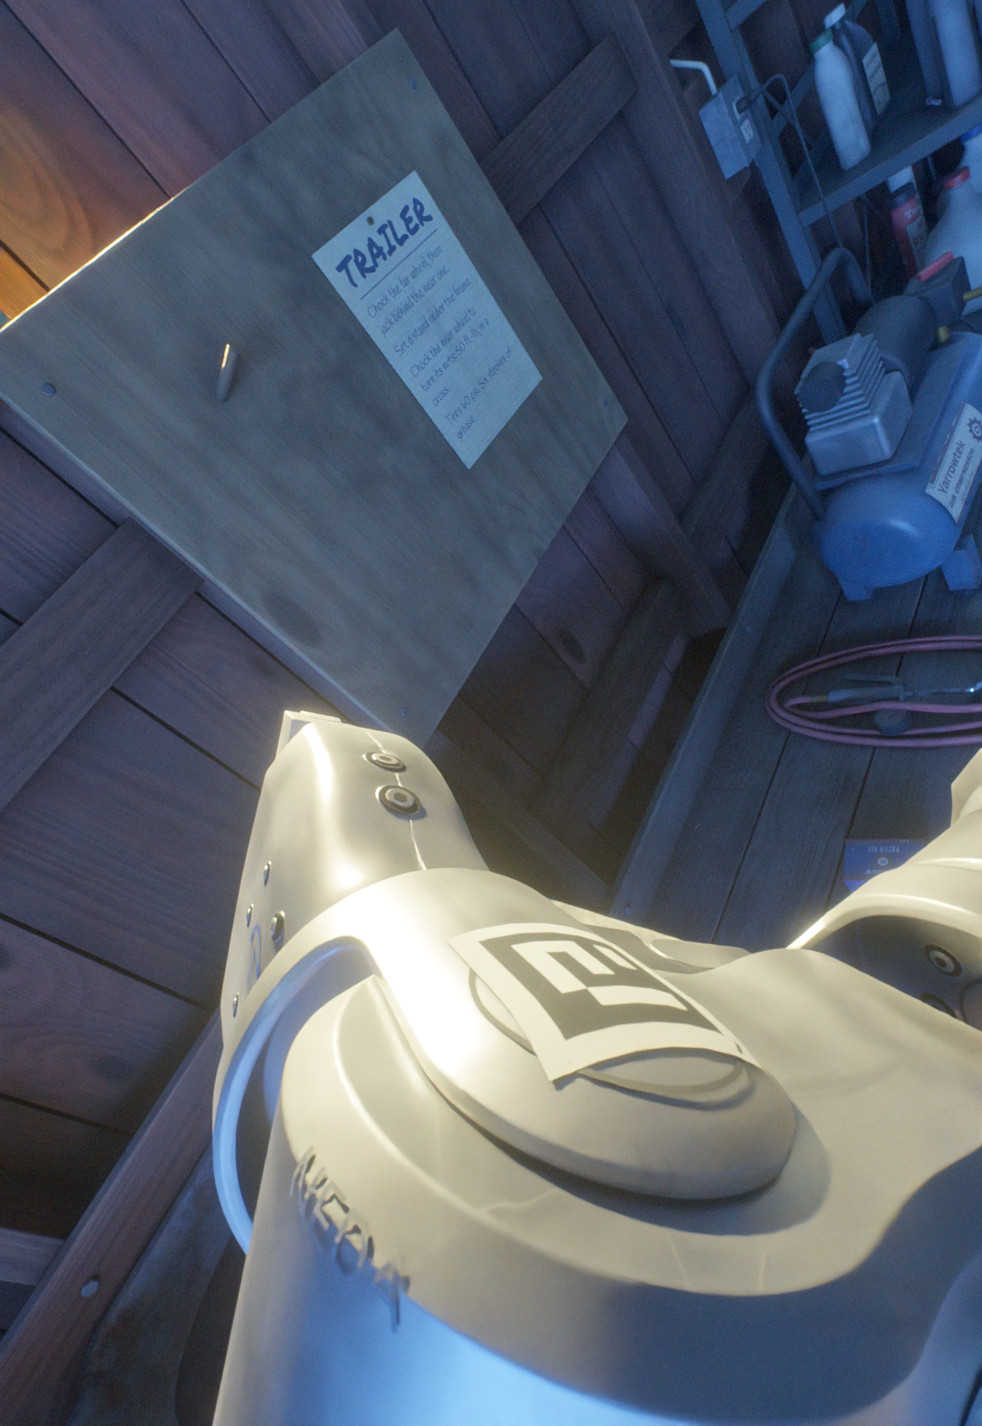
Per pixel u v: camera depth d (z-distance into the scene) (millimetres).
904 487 934
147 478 594
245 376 649
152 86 685
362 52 750
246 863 152
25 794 623
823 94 1226
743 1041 73
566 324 939
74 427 557
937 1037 71
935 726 936
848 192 1260
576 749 1058
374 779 122
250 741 761
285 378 675
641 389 1223
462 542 824
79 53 643
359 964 94
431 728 798
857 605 1183
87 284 562
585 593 1126
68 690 605
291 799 123
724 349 1393
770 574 1309
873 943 110
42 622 592
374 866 102
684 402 1301
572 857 980
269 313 663
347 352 719
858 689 1032
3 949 613
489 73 972
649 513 1108
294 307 680
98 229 656
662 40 1166
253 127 753
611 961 67
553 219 1061
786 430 1500
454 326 810
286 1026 90
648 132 1172
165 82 693
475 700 974
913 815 891
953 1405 52
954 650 1006
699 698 1172
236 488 645
